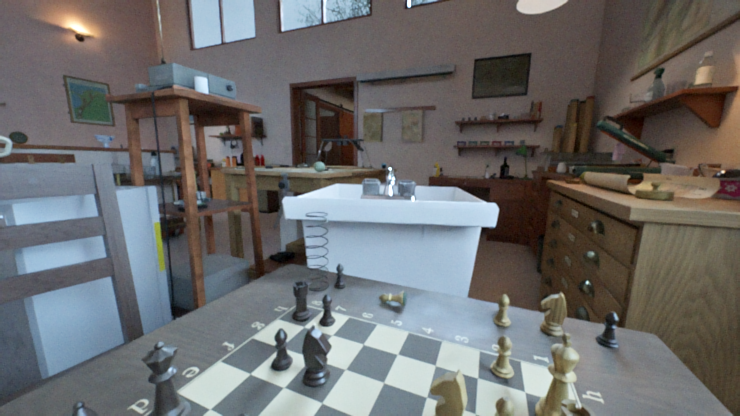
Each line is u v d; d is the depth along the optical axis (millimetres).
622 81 2472
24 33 4218
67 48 4649
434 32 3757
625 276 679
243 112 1334
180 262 2535
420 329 411
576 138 3202
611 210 715
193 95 1065
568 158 2885
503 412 232
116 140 5353
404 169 4216
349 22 4188
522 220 3240
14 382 693
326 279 576
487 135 3704
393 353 358
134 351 353
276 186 1645
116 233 723
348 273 880
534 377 323
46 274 625
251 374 319
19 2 4151
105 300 854
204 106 1229
